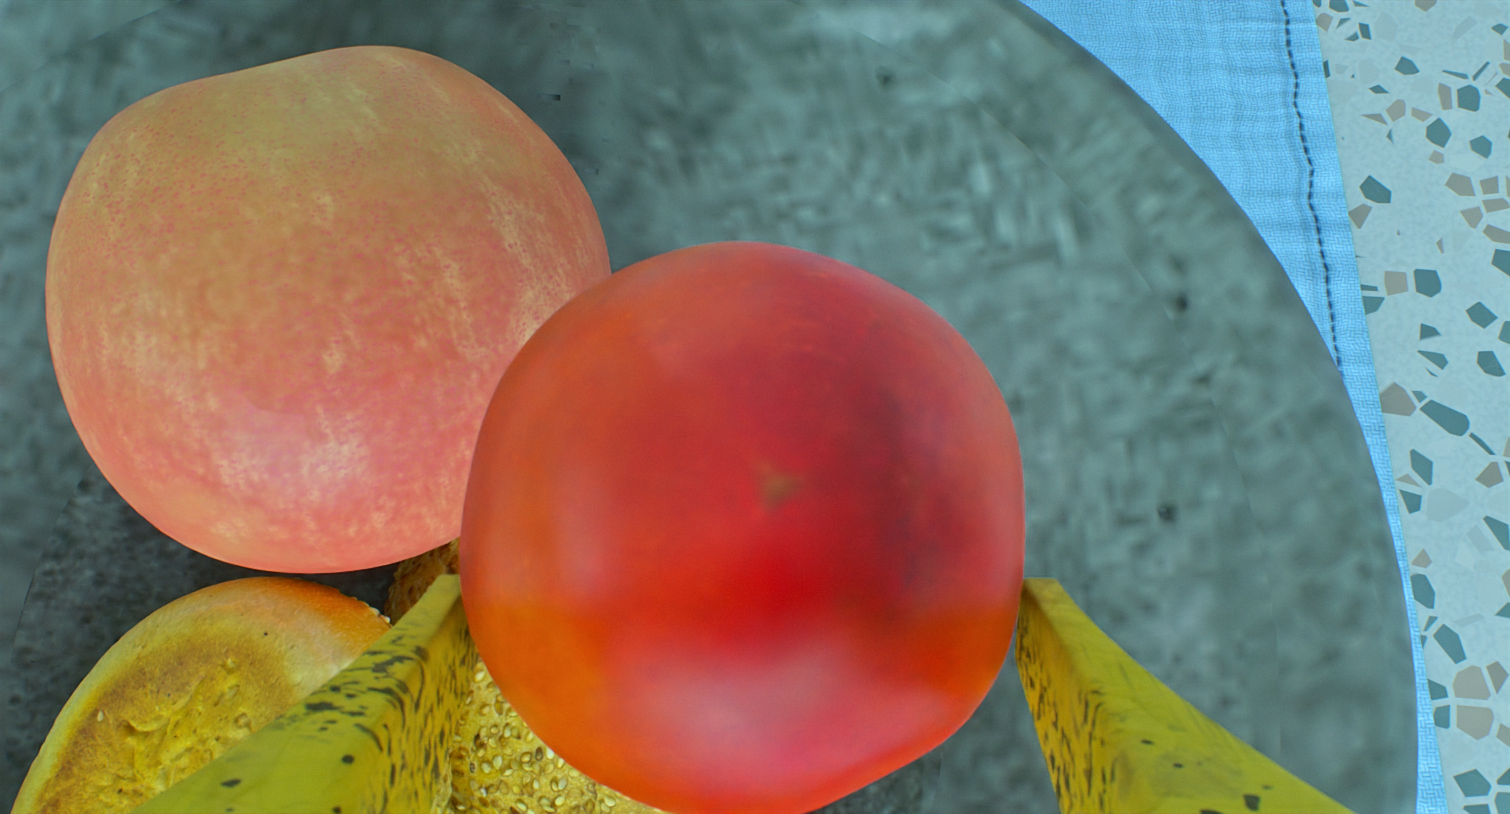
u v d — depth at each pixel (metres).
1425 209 0.295
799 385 0.112
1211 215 0.210
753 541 0.108
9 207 0.231
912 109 0.233
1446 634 0.262
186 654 0.202
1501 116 0.304
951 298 0.235
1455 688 0.259
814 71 0.238
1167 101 0.302
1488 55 0.309
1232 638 0.202
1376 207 0.295
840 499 0.109
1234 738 0.107
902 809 0.226
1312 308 0.285
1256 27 0.309
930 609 0.113
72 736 0.205
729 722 0.112
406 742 0.114
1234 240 0.208
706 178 0.249
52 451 0.237
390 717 0.110
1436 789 0.251
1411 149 0.300
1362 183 0.297
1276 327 0.204
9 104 0.228
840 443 0.110
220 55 0.239
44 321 0.235
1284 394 0.202
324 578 0.252
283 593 0.204
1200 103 0.302
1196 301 0.212
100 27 0.232
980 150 0.230
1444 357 0.283
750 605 0.108
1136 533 0.215
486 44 0.245
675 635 0.110
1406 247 0.292
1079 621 0.130
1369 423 0.276
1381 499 0.197
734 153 0.246
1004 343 0.230
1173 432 0.213
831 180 0.241
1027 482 0.227
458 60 0.246
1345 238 0.291
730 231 0.250
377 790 0.105
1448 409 0.279
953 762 0.224
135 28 0.234
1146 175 0.216
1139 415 0.217
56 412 0.237
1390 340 0.284
